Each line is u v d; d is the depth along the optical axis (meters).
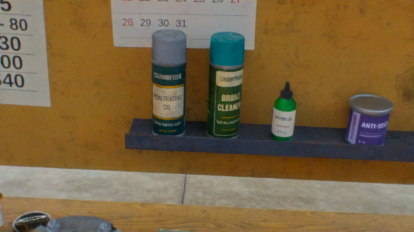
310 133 1.126
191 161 1.200
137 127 1.116
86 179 2.950
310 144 1.052
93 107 1.147
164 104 1.045
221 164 1.202
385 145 1.093
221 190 2.911
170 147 1.061
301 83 1.114
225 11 1.050
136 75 1.113
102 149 1.191
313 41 1.074
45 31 1.075
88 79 1.119
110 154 1.196
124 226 1.201
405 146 1.054
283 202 2.836
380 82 1.110
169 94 1.035
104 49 1.090
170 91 1.033
